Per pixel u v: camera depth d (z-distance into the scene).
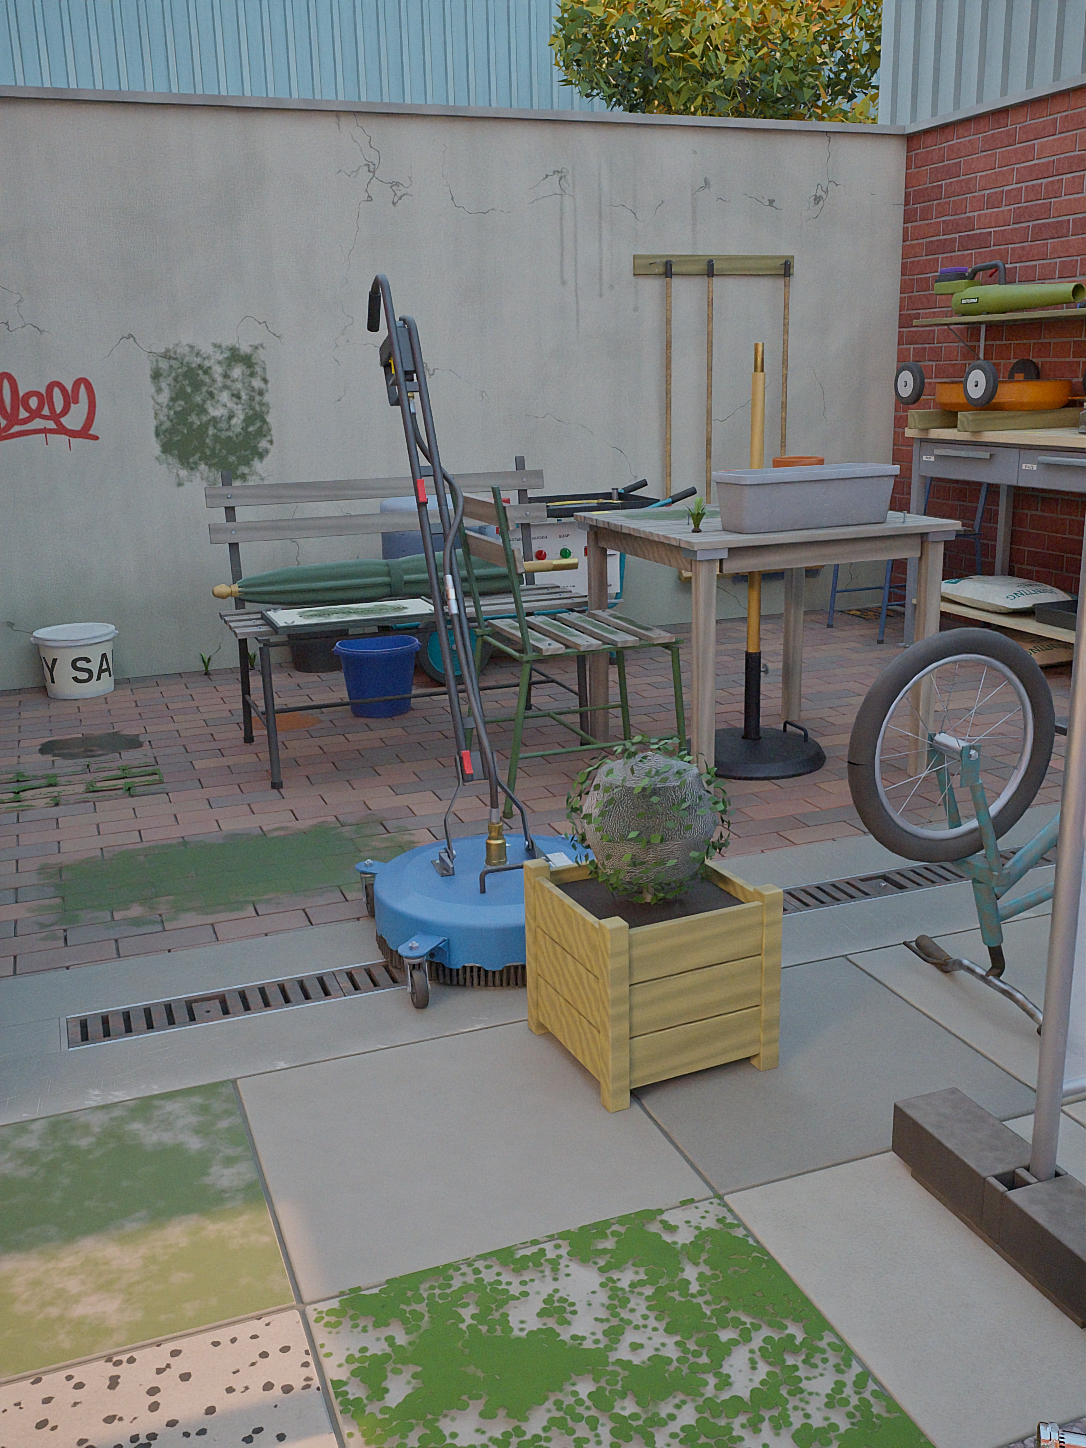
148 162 4.785
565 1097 2.129
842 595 6.285
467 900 2.545
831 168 5.737
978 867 2.271
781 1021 2.356
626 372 5.629
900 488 6.166
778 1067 2.203
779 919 2.130
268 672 3.696
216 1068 2.245
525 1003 2.447
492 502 3.326
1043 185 5.104
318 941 2.737
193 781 3.848
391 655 4.409
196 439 5.074
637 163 5.427
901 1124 1.906
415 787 3.738
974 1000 2.414
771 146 5.615
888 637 5.595
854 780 2.141
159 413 5.004
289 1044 2.319
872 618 6.010
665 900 2.205
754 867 3.078
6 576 4.952
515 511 4.324
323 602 4.032
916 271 5.874
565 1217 1.828
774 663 5.164
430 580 2.860
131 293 4.870
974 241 5.499
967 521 5.753
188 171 4.839
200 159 4.844
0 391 4.794
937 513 5.934
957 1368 1.537
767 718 4.368
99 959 2.681
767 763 3.723
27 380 4.817
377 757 4.036
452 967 2.496
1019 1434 1.440
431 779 3.817
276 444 5.185
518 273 5.362
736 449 5.901
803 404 5.966
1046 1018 1.681
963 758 2.160
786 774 3.720
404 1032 2.351
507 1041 2.311
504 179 5.251
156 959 2.672
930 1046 2.257
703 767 3.440
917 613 3.607
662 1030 2.095
